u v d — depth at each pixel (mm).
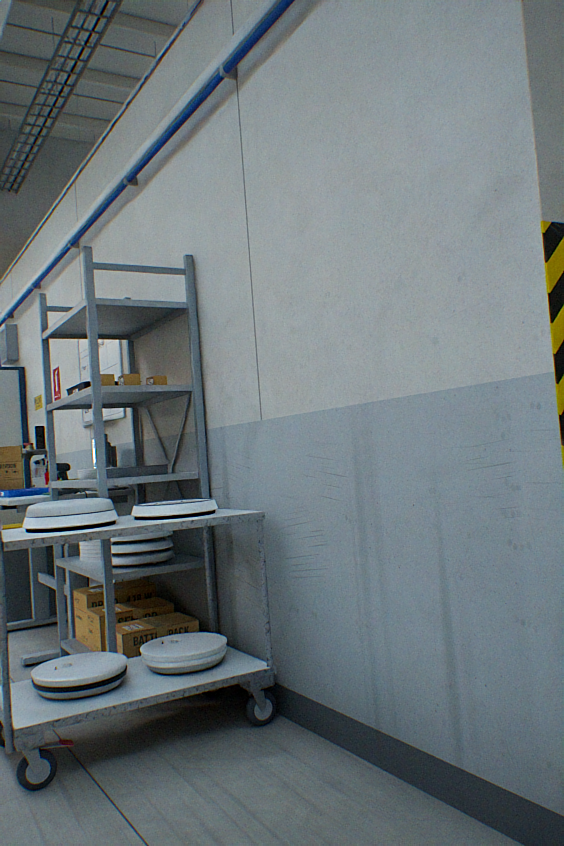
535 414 1719
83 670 2556
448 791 2030
